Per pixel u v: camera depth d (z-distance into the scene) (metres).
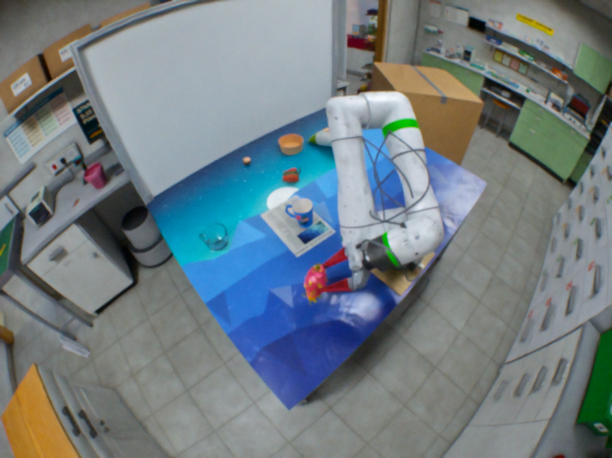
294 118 1.750
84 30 0.777
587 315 0.683
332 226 1.149
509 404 0.866
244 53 1.189
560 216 1.836
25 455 0.372
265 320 0.897
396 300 0.917
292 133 1.651
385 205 1.214
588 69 1.385
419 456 1.081
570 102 1.920
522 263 1.837
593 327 0.614
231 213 1.226
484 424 0.926
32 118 0.959
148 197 1.304
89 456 0.560
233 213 1.225
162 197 1.334
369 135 1.608
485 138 3.105
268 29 1.172
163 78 0.990
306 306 0.925
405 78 2.098
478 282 1.778
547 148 2.454
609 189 0.891
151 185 1.293
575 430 0.377
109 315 1.721
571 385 0.506
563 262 1.285
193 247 1.110
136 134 1.065
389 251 0.639
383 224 0.817
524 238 2.000
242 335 0.863
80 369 1.402
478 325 1.566
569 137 2.065
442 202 1.215
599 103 1.571
